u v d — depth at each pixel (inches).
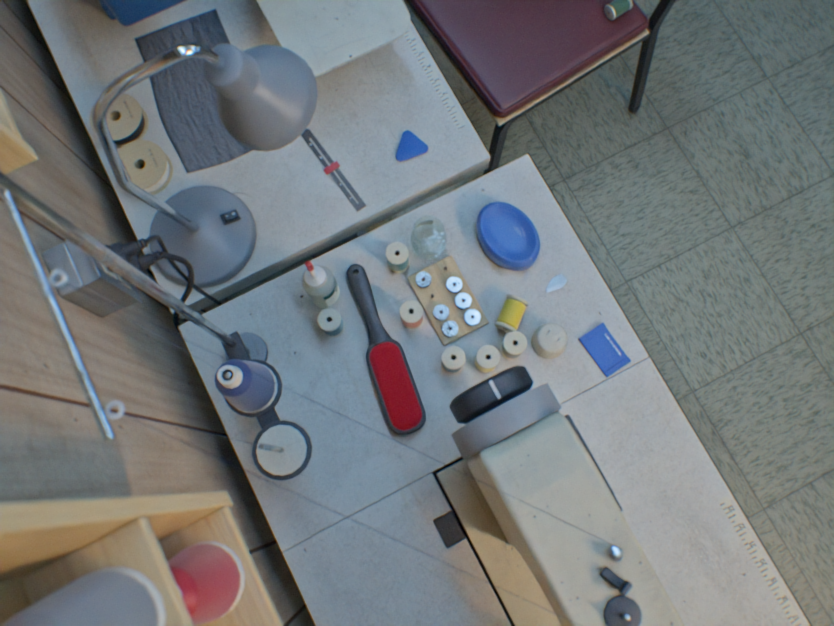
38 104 40.51
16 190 16.99
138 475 27.85
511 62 56.16
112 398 29.22
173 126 42.14
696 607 36.41
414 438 38.29
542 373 38.97
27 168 33.22
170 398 36.94
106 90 26.33
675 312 70.24
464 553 37.04
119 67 43.01
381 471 37.94
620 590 25.85
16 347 23.35
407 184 41.31
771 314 70.13
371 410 38.61
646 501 37.52
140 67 26.11
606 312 39.65
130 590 15.66
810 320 69.98
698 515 37.35
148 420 32.07
